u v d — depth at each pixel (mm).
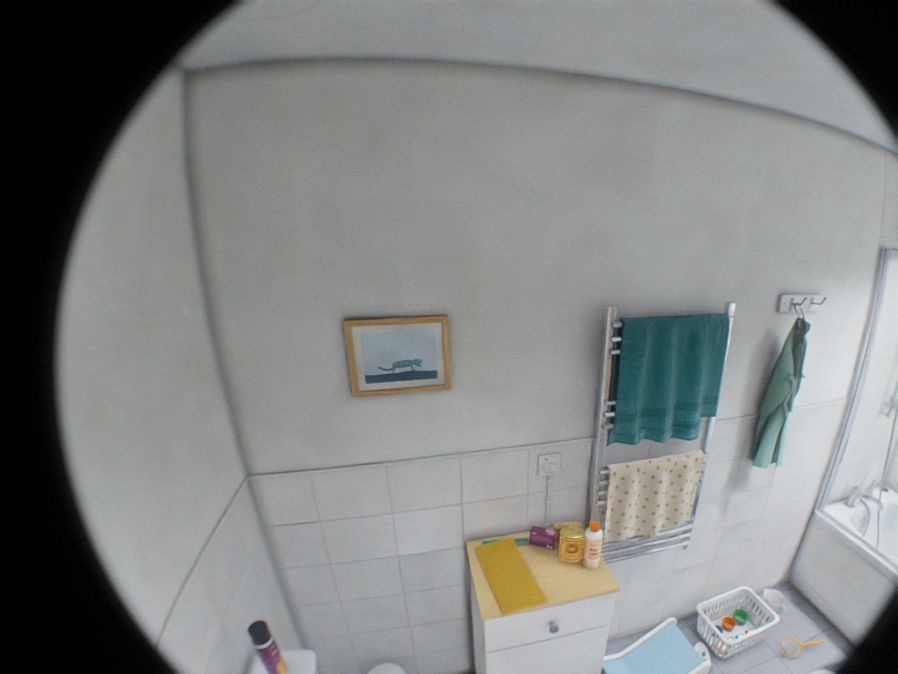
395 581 1463
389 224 1085
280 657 948
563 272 1242
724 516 1784
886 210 1482
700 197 1269
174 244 867
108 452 603
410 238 1109
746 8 629
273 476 1222
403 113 1004
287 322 1100
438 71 989
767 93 1086
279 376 1140
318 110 954
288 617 1366
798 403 1678
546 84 1059
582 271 1255
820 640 1715
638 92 1119
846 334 1629
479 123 1055
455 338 1228
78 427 526
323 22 730
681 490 1492
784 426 1550
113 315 645
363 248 1088
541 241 1196
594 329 1328
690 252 1322
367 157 1019
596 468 1406
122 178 646
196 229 968
